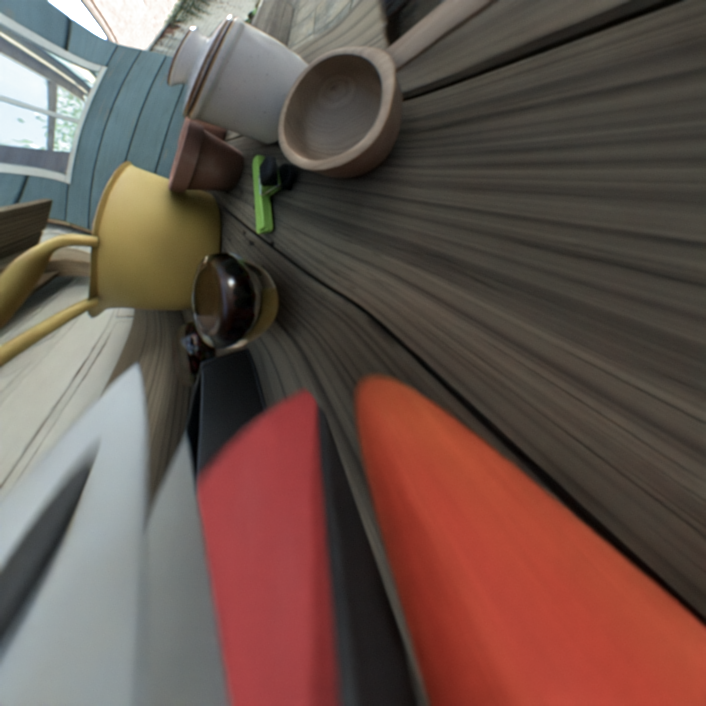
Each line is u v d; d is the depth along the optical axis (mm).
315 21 1377
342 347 52
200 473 62
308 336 65
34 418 182
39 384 195
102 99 475
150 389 163
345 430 51
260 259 134
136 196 178
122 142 535
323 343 57
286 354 70
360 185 75
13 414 186
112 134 515
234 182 211
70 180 445
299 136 104
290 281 98
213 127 305
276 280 110
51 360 206
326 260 80
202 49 98
